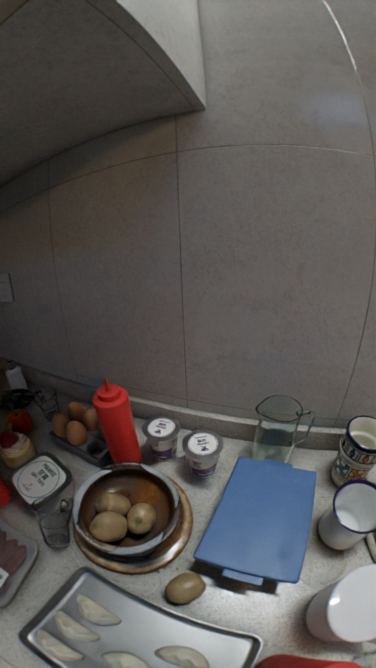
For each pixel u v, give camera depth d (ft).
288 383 1.283
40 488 0.942
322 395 1.236
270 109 0.773
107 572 0.675
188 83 0.626
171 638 0.392
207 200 1.065
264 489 0.930
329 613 0.288
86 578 0.620
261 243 1.064
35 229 1.478
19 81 0.370
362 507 0.787
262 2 0.370
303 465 1.219
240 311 1.227
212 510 1.017
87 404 1.860
